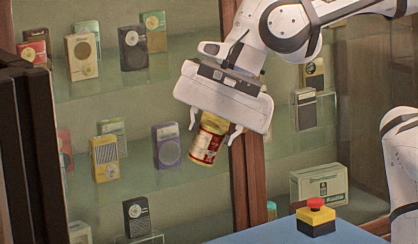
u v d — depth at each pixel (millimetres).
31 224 689
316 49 2129
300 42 2027
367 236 2554
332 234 2580
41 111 675
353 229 2599
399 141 2048
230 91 2149
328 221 2577
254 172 2717
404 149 2017
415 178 2007
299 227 2604
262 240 2575
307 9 2020
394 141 2071
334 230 2593
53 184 691
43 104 674
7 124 664
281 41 2025
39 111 674
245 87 2073
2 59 707
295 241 2556
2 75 667
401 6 2051
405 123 2071
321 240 2551
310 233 2569
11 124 666
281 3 2040
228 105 2145
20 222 685
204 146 2154
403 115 2080
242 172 2704
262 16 2054
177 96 2151
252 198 2732
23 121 679
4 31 2297
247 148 2688
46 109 676
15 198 679
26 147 685
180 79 2154
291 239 2569
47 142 682
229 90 2149
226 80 2075
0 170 669
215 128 2147
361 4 2020
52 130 682
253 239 2584
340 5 2022
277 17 2024
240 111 2143
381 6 2039
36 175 693
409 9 2071
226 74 2072
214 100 2147
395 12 2070
